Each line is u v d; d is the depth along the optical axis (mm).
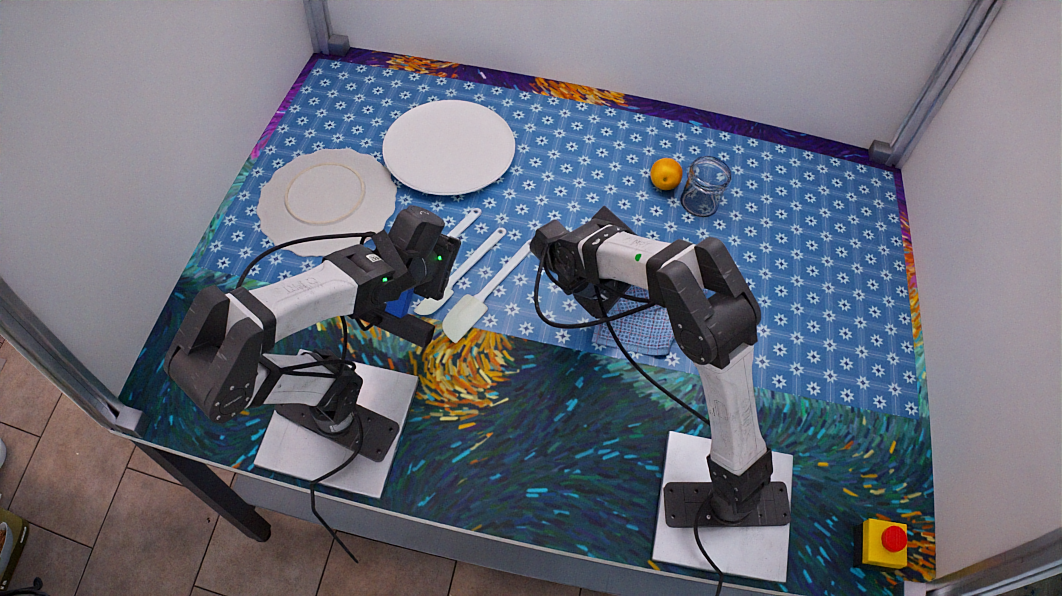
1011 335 959
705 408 1154
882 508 1072
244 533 1699
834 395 1179
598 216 1090
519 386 1156
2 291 738
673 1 1328
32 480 1779
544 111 1505
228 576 1704
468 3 1432
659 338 1207
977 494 958
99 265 983
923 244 1322
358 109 1479
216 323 735
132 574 1677
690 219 1368
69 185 875
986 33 1155
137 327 1118
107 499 1777
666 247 844
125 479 1814
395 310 1023
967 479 996
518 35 1479
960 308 1132
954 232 1199
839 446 1128
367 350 1174
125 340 1089
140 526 1748
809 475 1099
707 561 1004
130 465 1837
